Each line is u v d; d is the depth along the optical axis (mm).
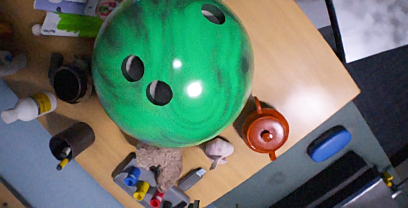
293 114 427
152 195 519
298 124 432
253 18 382
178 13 195
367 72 1211
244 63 230
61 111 481
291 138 442
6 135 418
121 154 496
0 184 335
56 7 387
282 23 379
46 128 501
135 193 466
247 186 811
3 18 427
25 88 475
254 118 397
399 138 1307
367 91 1245
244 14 382
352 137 712
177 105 204
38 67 454
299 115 426
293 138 442
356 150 725
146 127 221
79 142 431
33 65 454
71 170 506
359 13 415
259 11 377
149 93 207
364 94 1253
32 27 397
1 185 335
